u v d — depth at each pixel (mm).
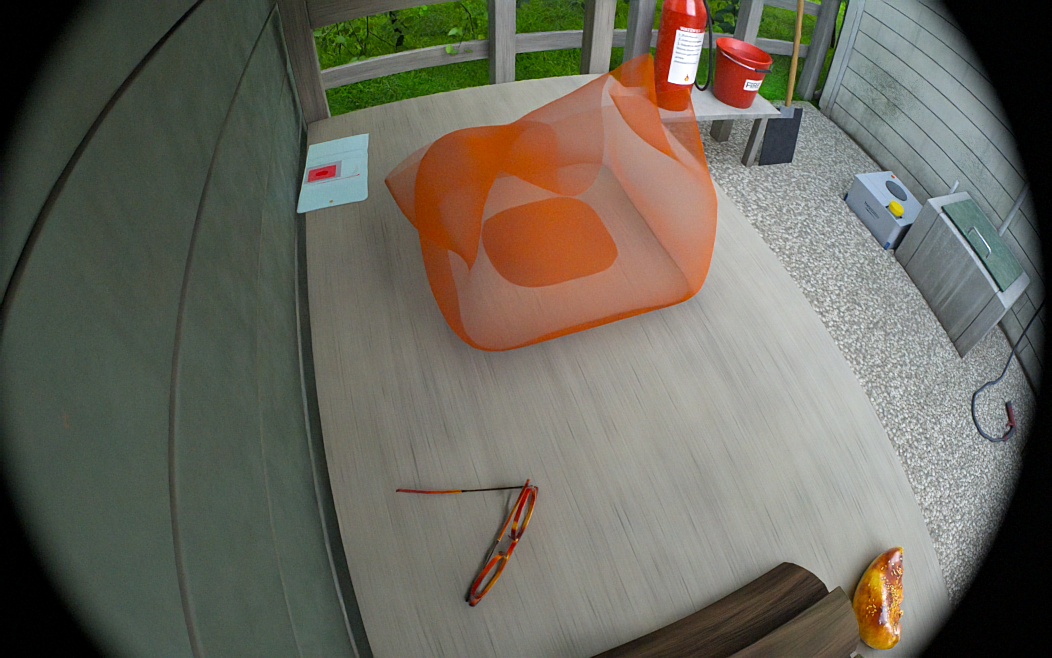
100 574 109
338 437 498
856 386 525
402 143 814
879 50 1734
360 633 406
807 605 322
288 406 464
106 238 180
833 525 420
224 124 412
